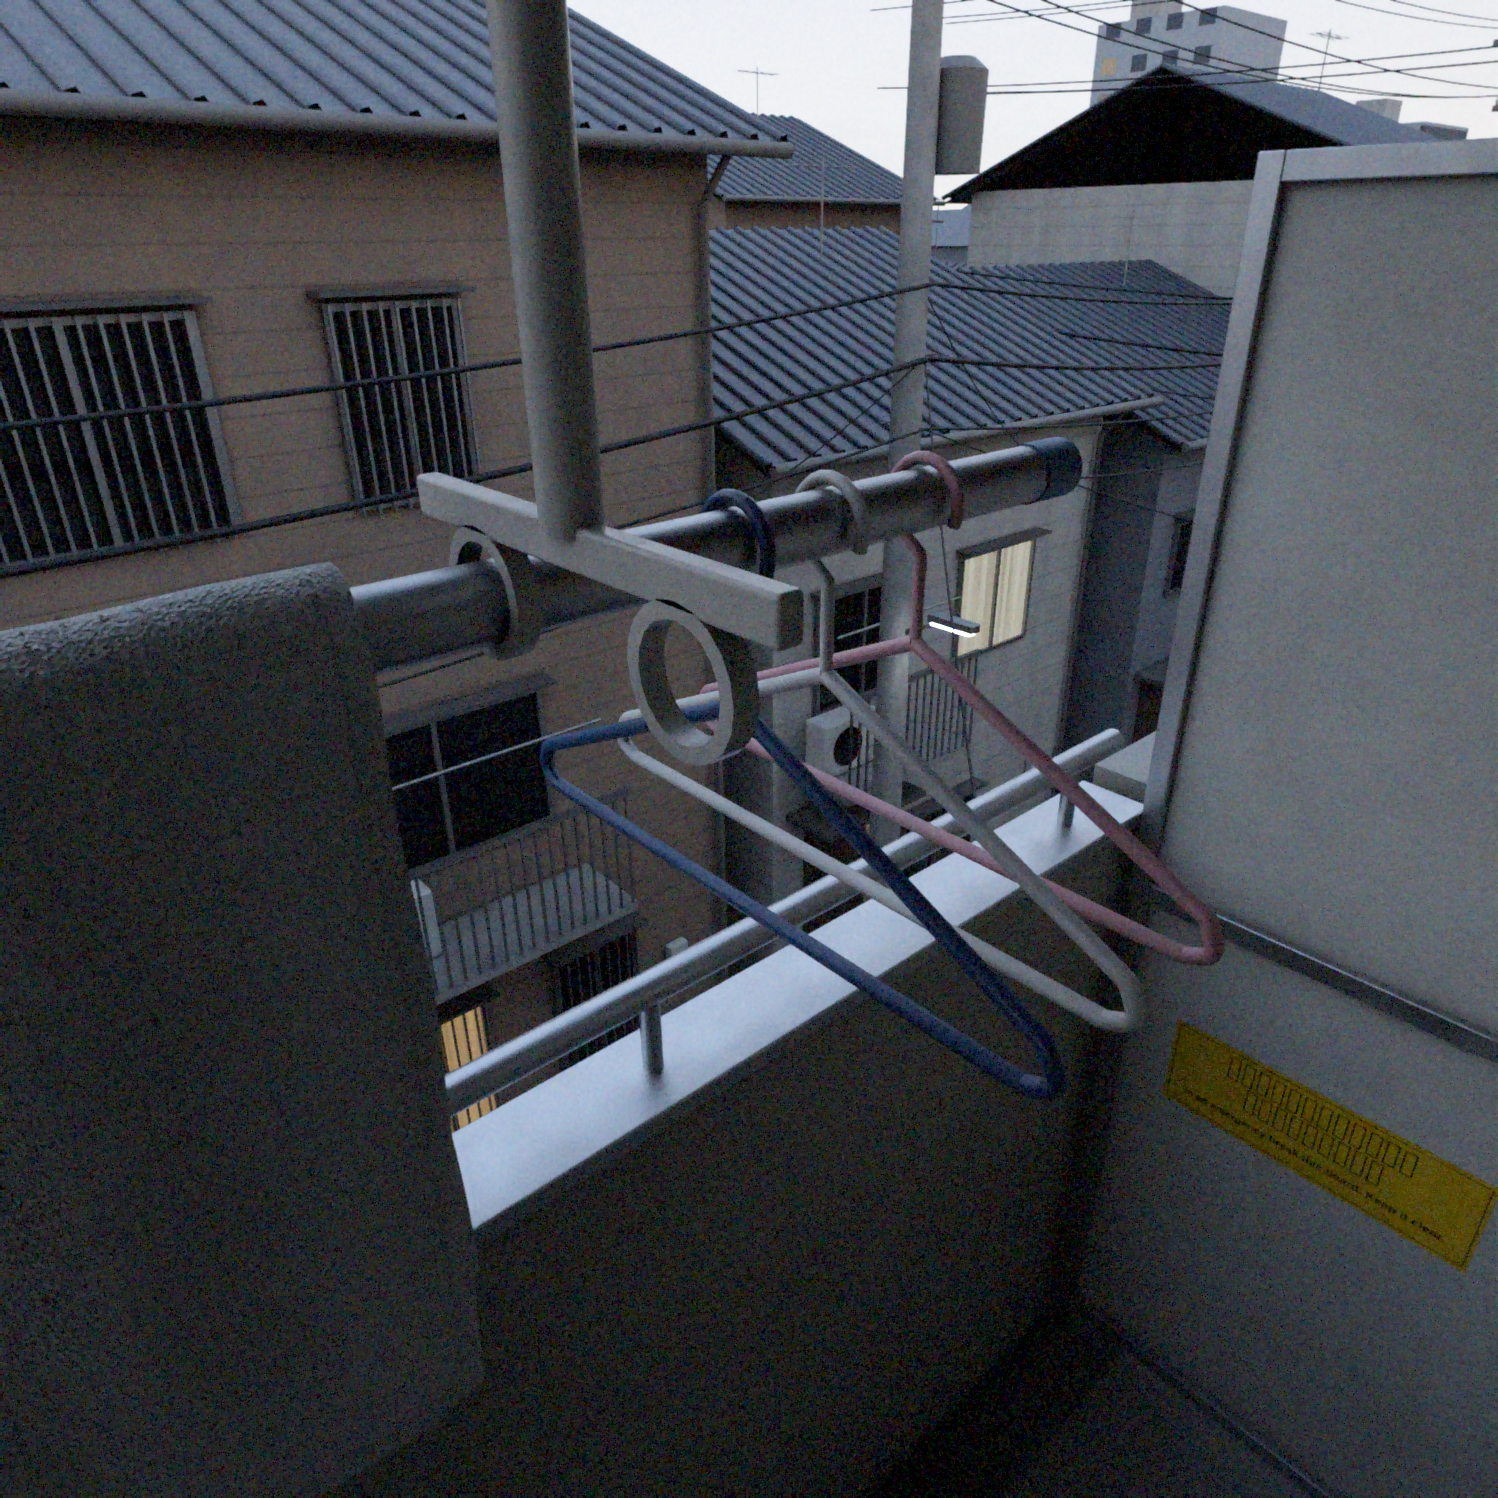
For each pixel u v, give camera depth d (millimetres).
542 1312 983
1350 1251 1458
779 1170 1180
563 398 314
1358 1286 1465
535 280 300
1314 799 1304
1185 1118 1605
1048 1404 1821
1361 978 1318
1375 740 1228
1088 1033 1660
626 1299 1066
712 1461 1298
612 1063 1045
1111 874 1519
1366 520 1164
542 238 295
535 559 398
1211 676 1357
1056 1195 1805
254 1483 428
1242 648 1315
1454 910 1218
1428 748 1187
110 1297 352
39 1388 351
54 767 293
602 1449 1126
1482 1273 1325
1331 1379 1547
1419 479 1114
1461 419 1070
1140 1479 1709
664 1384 1167
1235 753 1364
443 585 374
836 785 667
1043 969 1471
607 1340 1067
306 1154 394
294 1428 435
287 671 331
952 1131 1446
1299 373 1170
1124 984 451
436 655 378
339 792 354
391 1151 420
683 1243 1101
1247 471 1245
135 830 315
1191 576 1323
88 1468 374
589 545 328
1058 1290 1928
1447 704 1159
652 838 607
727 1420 1290
